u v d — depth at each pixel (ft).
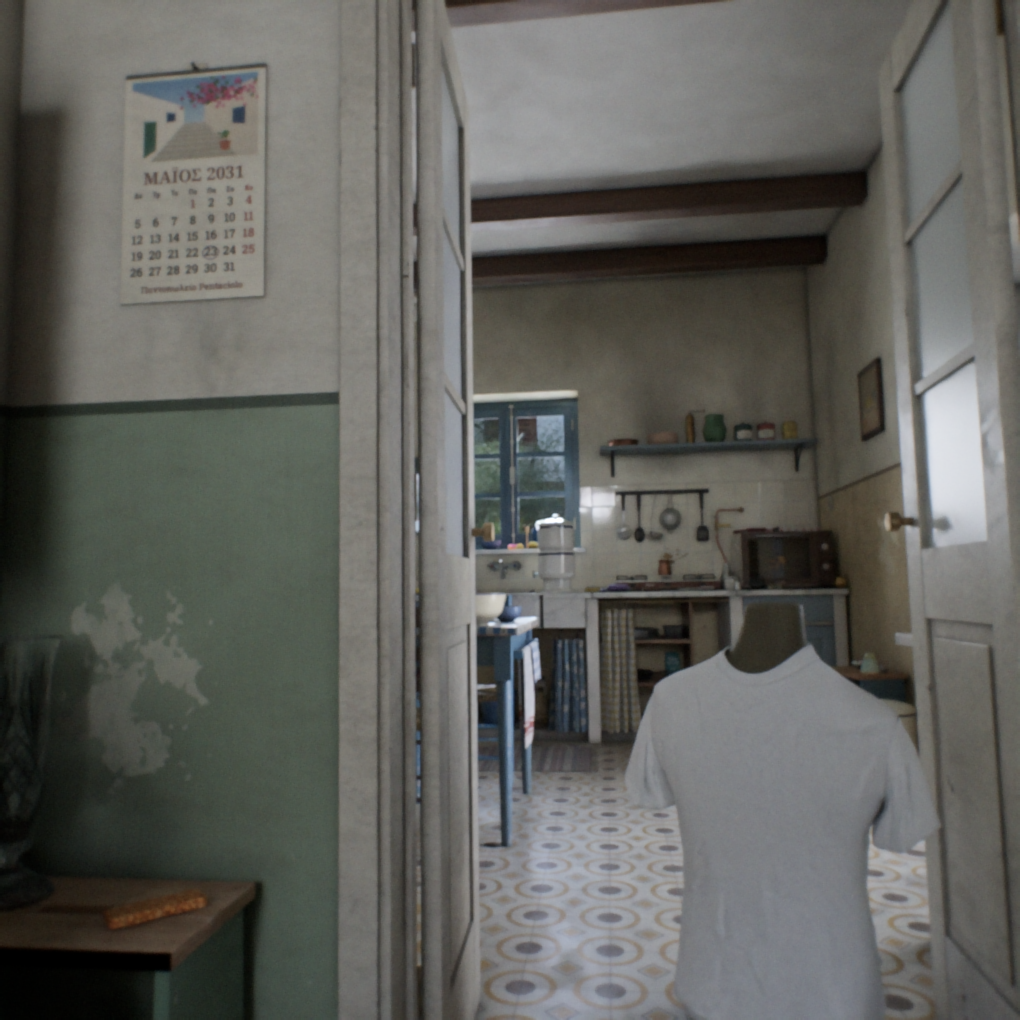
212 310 4.220
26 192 4.408
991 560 4.381
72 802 4.077
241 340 4.186
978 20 4.405
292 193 4.224
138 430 4.210
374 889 3.825
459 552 5.650
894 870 8.286
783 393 17.246
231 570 4.085
